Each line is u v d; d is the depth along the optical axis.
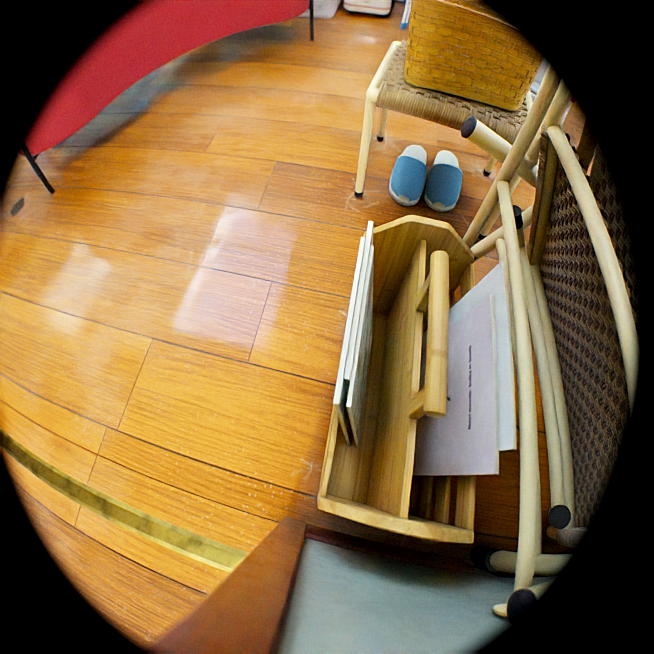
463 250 0.443
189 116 1.054
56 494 0.541
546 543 0.492
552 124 0.349
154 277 0.756
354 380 0.324
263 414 0.612
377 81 0.622
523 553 0.231
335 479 0.520
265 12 1.026
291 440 0.591
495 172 0.906
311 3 1.160
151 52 0.895
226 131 1.003
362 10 1.415
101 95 0.825
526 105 0.591
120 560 0.498
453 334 0.442
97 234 0.825
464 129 0.430
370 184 0.878
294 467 0.570
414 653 0.146
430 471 0.410
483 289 0.397
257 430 0.600
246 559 0.215
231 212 0.841
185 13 0.885
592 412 0.347
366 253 0.386
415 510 0.496
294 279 0.745
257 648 0.102
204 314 0.709
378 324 0.641
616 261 0.252
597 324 0.322
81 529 0.516
